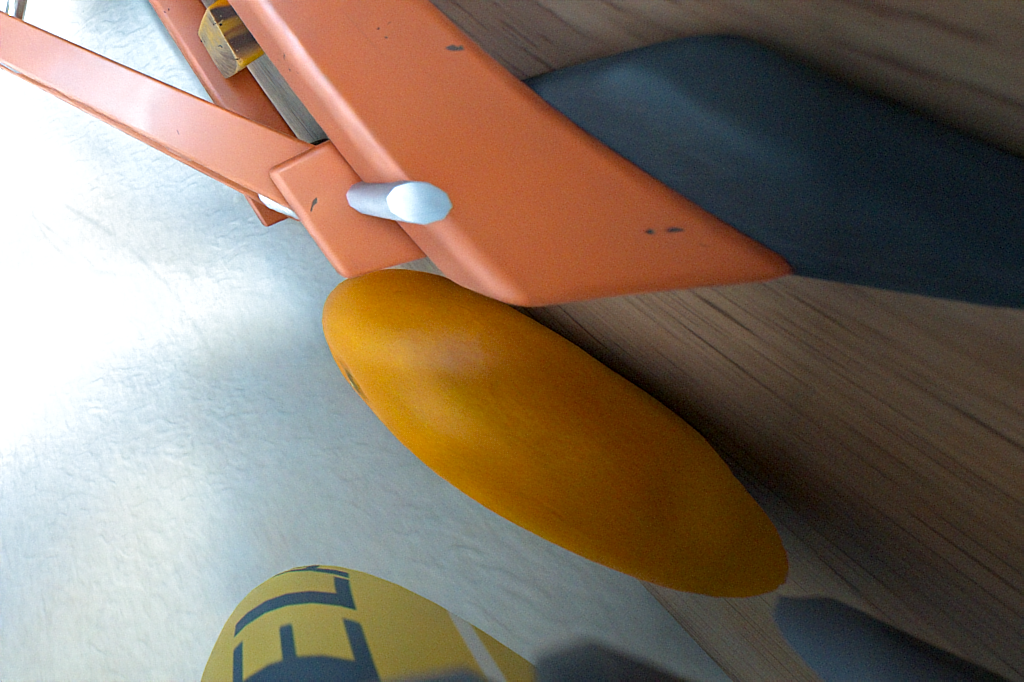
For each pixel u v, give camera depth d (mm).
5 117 291
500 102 54
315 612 96
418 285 103
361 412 192
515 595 177
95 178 256
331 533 196
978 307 51
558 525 82
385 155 58
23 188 280
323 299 199
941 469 64
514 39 61
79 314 254
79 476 247
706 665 165
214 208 223
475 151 55
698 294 67
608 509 78
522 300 53
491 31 63
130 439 235
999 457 59
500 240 53
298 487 201
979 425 58
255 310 211
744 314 65
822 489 78
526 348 86
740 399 75
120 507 235
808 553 90
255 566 207
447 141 56
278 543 204
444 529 182
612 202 51
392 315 99
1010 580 69
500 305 97
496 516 177
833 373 63
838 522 80
